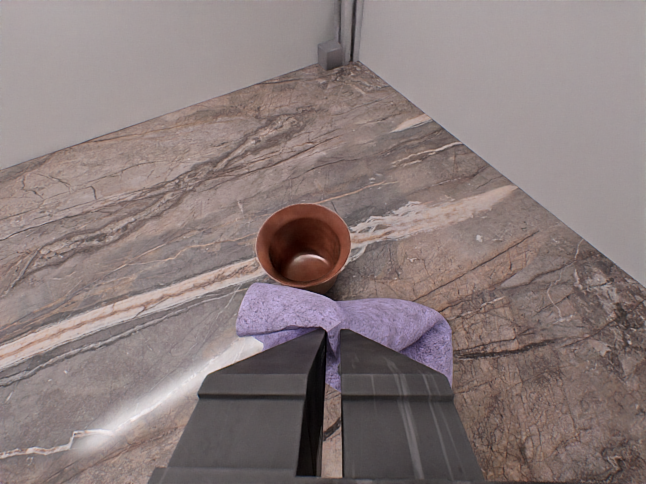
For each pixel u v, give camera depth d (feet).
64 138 1.353
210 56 1.421
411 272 1.024
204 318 0.943
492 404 0.807
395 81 1.587
